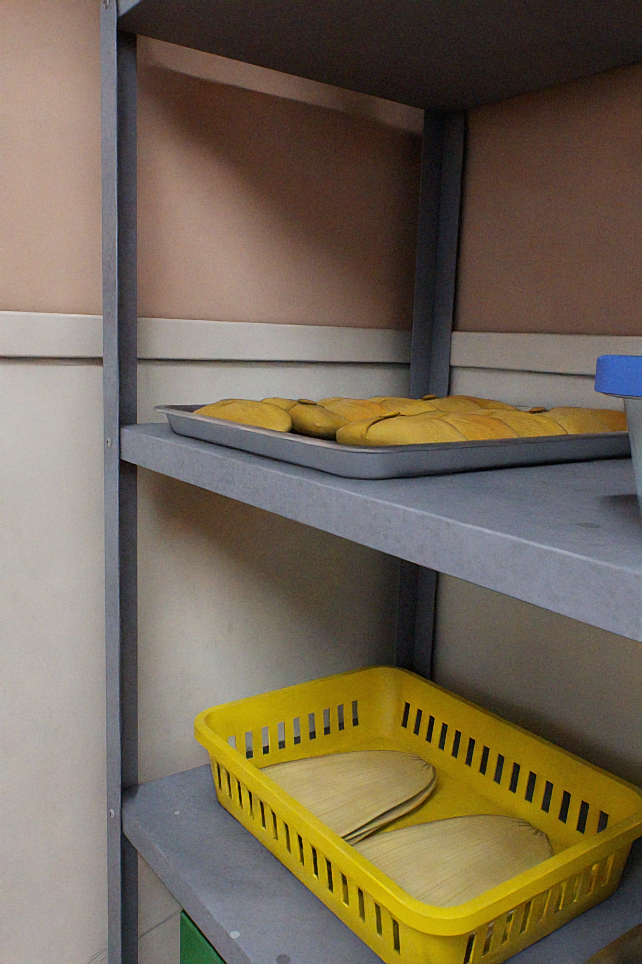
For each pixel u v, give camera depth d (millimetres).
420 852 787
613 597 368
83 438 867
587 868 713
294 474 575
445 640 1114
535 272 949
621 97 846
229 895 745
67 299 834
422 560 468
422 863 770
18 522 840
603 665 912
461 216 1036
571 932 715
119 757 866
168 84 860
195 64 874
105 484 842
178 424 758
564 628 952
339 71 874
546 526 439
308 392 1028
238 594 1014
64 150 809
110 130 769
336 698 1010
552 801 849
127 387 842
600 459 711
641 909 747
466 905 610
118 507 821
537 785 865
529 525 440
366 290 1056
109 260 793
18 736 876
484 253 1009
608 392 412
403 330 1093
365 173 1026
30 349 811
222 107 900
